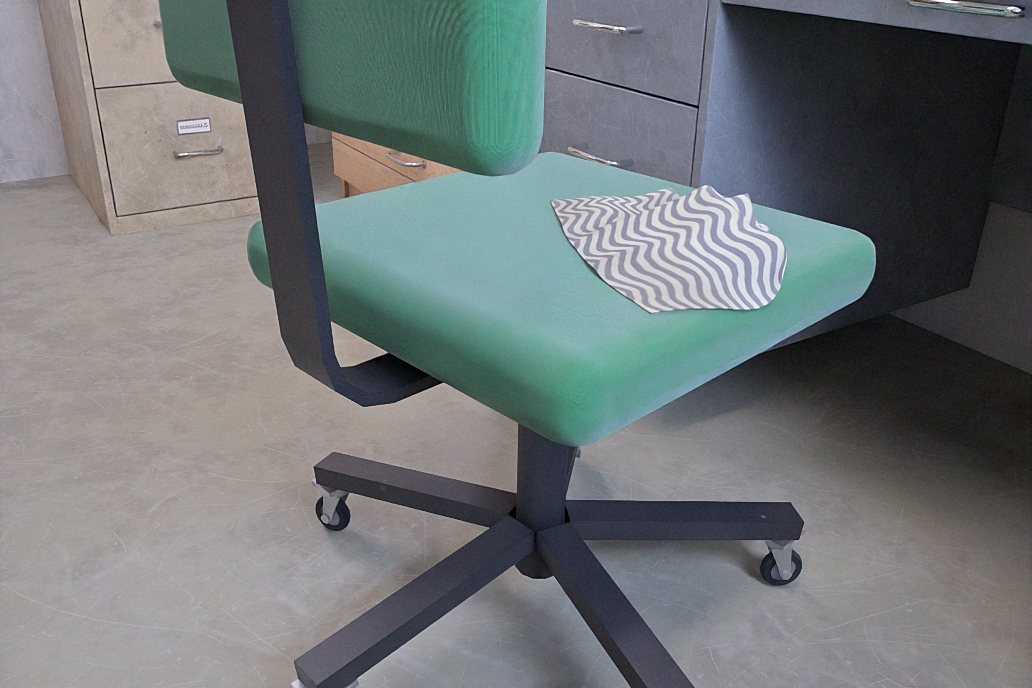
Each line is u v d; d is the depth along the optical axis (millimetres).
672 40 1177
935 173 1468
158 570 1118
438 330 696
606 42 1292
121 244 2176
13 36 2516
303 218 639
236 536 1182
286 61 591
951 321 1752
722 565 1145
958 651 1014
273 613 1055
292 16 597
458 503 1044
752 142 1216
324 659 847
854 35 1243
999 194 1552
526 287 728
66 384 1543
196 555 1146
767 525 1046
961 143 1475
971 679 977
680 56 1172
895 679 976
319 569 1126
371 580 1110
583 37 1334
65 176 2707
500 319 674
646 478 1318
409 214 894
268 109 619
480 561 949
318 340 685
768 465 1353
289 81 597
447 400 1516
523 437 954
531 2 483
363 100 567
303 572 1121
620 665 859
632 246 776
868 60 1278
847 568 1143
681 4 1149
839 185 1348
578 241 818
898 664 996
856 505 1265
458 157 523
